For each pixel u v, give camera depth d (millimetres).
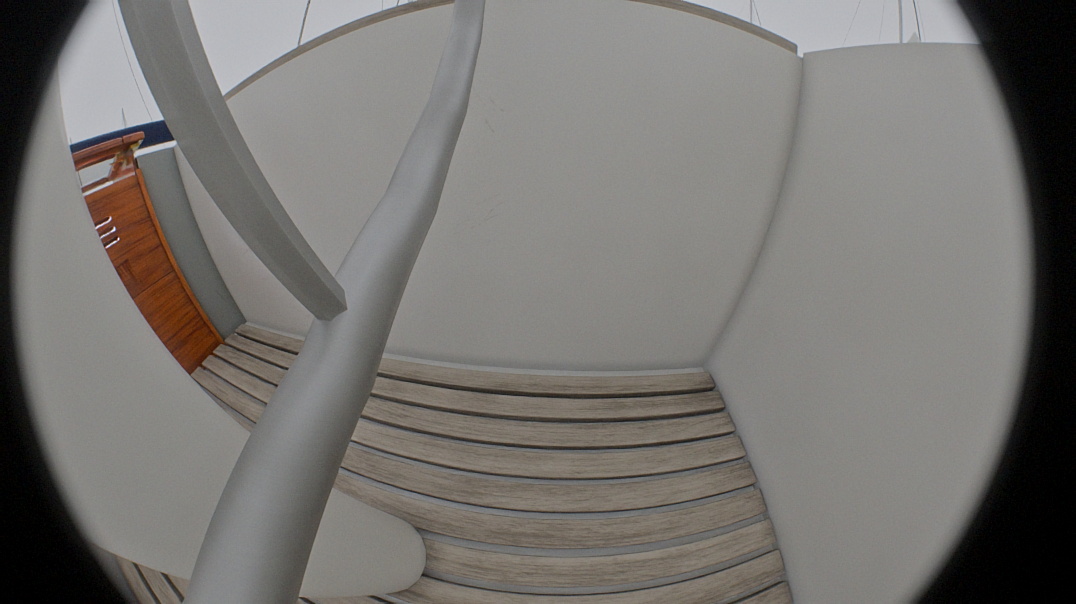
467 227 405
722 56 225
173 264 365
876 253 141
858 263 168
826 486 141
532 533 268
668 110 282
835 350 195
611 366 551
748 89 240
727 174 313
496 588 207
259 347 542
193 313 439
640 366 546
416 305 504
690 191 337
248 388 418
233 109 287
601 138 316
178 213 375
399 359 592
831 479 138
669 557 209
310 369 51
